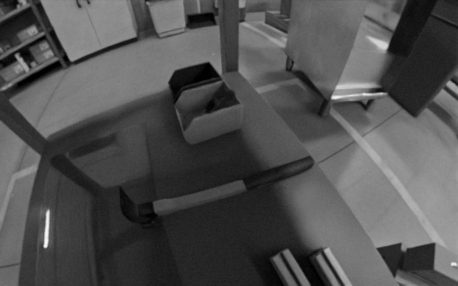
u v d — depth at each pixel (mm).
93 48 1313
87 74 1147
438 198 429
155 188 325
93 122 454
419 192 465
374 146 632
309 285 185
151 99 509
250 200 309
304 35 708
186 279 219
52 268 191
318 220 275
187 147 390
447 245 307
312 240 253
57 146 394
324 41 585
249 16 1942
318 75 683
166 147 391
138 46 1410
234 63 577
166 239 262
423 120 735
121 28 1322
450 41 416
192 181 336
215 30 1550
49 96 999
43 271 182
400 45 517
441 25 425
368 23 444
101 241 246
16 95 1133
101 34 1264
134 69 1100
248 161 364
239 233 271
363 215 454
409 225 395
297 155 369
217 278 222
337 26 489
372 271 197
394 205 455
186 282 216
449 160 535
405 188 488
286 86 903
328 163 594
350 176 552
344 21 449
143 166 358
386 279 181
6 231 357
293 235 263
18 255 315
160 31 1424
